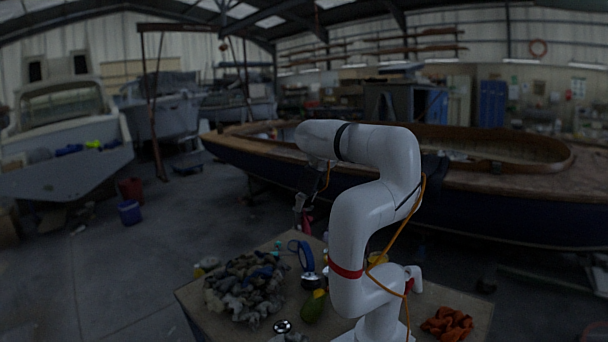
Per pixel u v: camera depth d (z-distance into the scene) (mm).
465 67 8013
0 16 4007
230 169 5179
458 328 563
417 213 1541
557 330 1063
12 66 5639
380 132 426
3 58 5300
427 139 3235
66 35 6915
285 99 14452
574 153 1388
